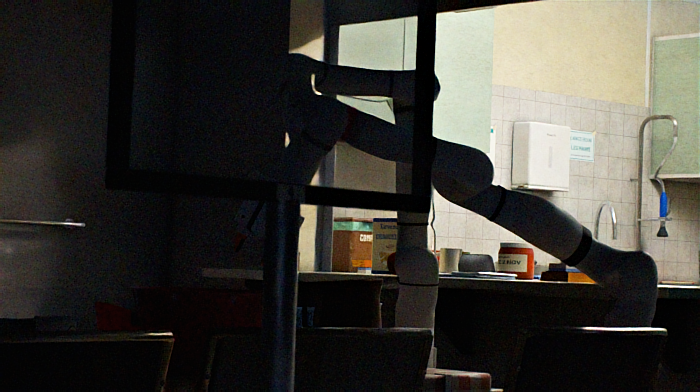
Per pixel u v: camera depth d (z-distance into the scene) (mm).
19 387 1768
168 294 2854
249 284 5347
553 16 7560
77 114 5826
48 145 5745
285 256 1166
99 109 5889
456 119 6653
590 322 4590
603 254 3278
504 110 7328
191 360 2880
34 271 5704
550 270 4471
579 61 7683
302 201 1184
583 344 2592
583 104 7698
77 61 5828
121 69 1059
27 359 1766
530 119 7445
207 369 2077
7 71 5637
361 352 2230
